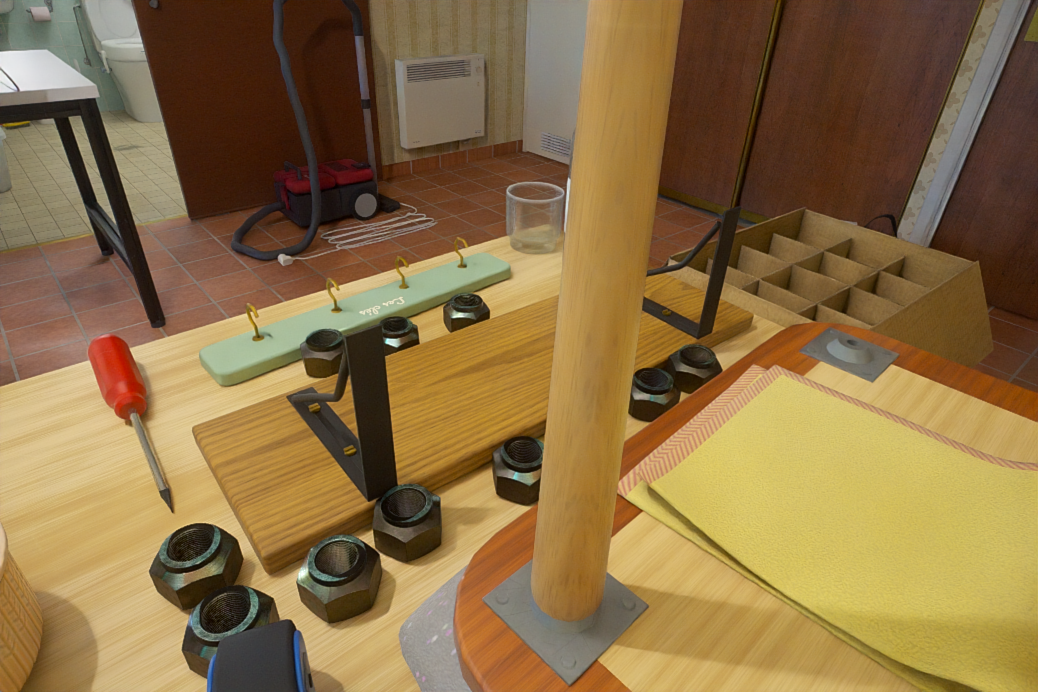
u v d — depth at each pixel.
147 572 0.371
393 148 3.439
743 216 3.060
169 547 0.352
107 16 4.263
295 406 0.476
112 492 0.424
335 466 0.426
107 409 0.499
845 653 0.276
